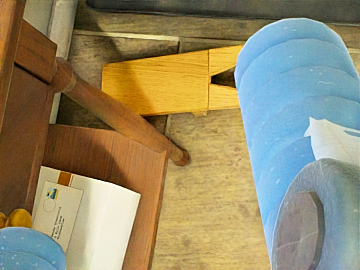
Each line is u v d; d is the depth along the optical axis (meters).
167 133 1.424
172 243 1.373
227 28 1.430
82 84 0.871
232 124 1.388
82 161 1.270
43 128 0.770
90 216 1.095
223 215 1.357
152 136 1.139
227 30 1.429
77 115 1.482
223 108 1.334
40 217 1.116
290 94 0.079
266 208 0.073
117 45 1.489
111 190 1.095
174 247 1.370
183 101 1.365
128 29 1.490
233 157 1.374
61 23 1.471
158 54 1.460
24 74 0.714
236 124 1.386
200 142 1.398
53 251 0.115
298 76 0.081
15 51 0.642
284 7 1.401
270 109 0.080
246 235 1.337
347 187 0.056
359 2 1.362
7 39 0.628
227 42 1.428
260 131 0.079
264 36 0.089
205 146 1.394
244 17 1.393
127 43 1.484
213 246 1.350
